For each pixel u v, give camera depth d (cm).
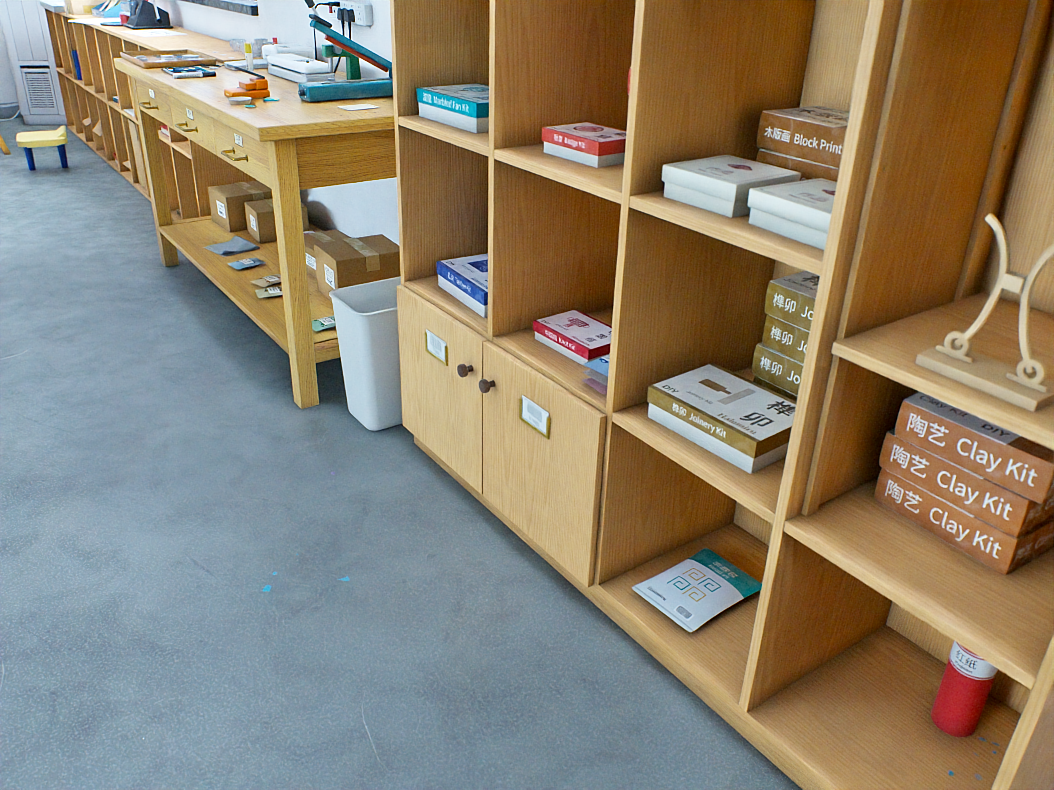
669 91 135.0
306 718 152.2
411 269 212.9
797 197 120.7
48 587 180.4
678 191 136.0
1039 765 112.3
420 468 225.5
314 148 225.6
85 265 355.3
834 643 155.4
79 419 243.0
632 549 176.1
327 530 200.8
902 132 107.6
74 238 386.2
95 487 213.5
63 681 157.8
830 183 128.6
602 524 167.6
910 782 134.0
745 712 145.9
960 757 138.4
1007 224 128.9
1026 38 114.3
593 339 174.9
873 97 101.6
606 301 200.1
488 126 181.4
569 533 174.8
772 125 141.5
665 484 174.0
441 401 208.1
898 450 127.2
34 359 276.2
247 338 295.0
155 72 291.4
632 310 149.2
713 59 137.6
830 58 146.3
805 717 145.1
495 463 193.3
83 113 549.4
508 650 168.3
